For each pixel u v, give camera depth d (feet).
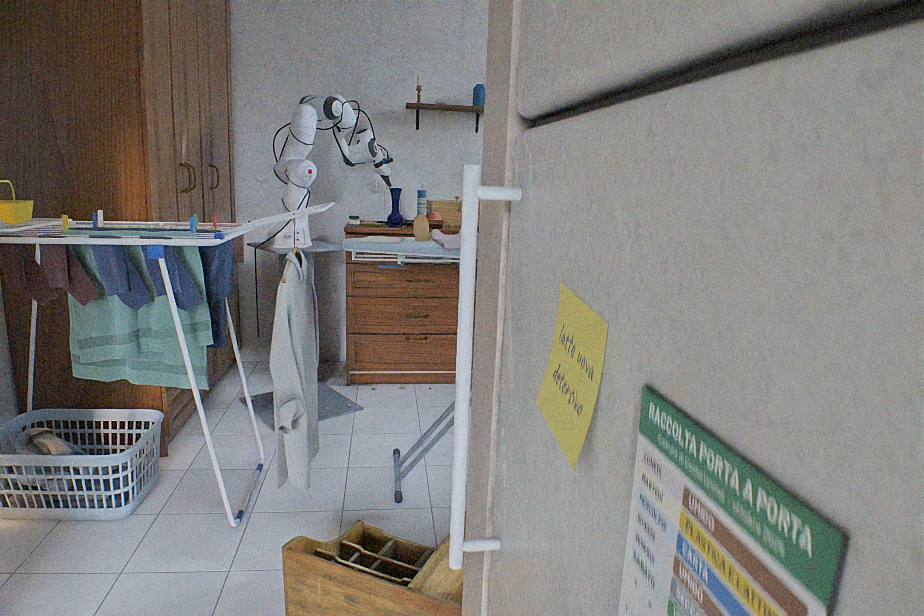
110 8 6.207
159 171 6.967
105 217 6.694
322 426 8.596
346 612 4.402
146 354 5.902
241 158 10.480
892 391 0.370
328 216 10.921
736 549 0.528
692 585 0.603
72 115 6.398
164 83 7.018
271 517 6.268
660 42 0.712
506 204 1.658
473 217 1.422
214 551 5.640
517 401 1.457
